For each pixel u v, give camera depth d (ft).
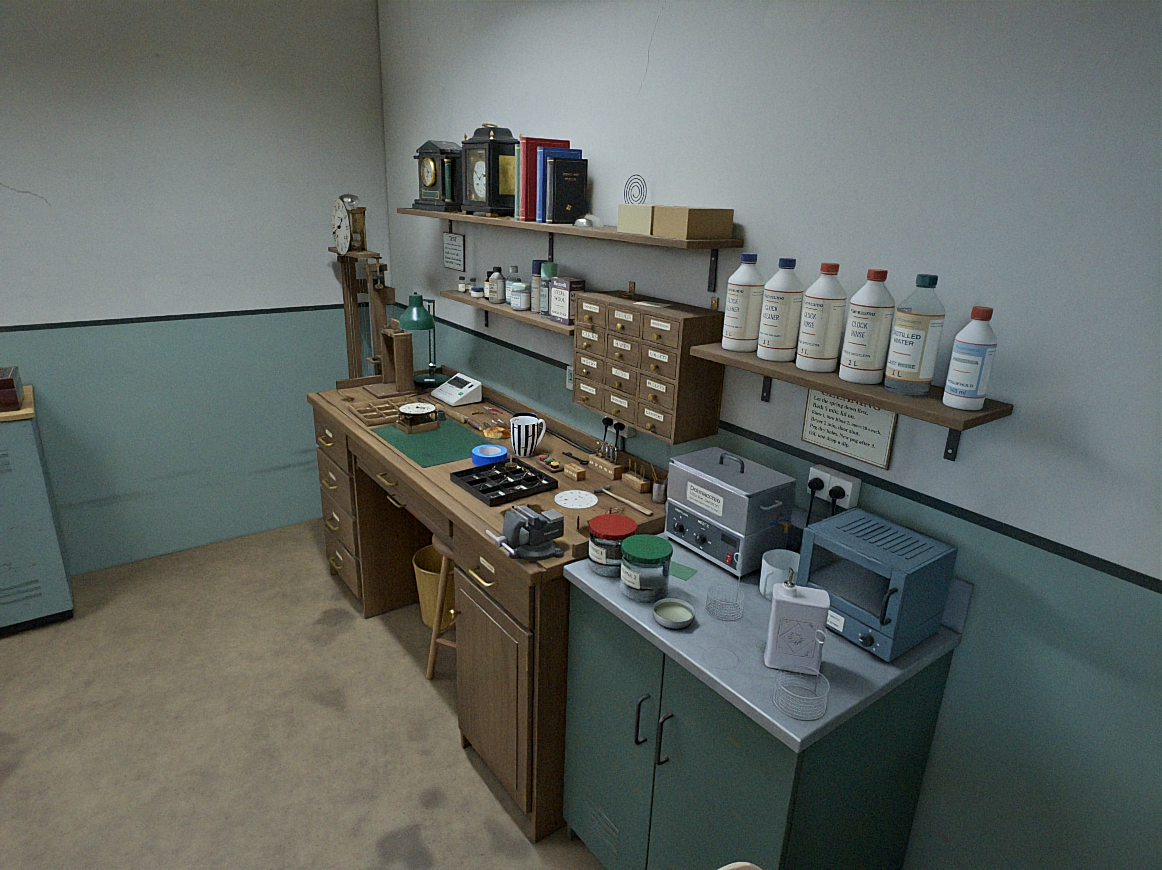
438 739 7.938
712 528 5.808
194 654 9.192
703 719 4.788
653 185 6.922
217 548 11.803
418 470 7.645
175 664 8.993
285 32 10.541
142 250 10.236
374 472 8.800
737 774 4.604
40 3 8.883
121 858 6.437
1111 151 3.976
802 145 5.535
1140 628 4.240
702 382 6.434
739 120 5.976
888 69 4.900
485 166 8.232
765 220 5.931
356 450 8.911
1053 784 4.798
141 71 9.663
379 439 8.492
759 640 4.945
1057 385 4.385
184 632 9.623
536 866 6.502
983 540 4.906
